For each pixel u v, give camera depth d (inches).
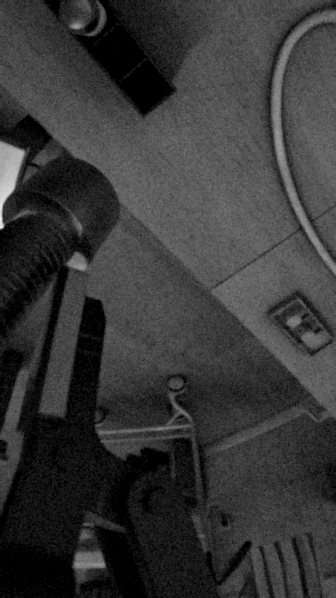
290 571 53.09
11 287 2.94
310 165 14.37
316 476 75.31
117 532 2.78
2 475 113.30
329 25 10.88
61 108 12.42
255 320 20.19
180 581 2.12
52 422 2.53
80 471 2.25
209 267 17.62
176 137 13.45
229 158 14.09
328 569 61.85
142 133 13.27
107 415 85.38
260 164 14.30
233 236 16.53
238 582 71.16
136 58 11.34
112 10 8.55
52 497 2.07
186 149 13.78
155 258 58.48
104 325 3.23
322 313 20.19
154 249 57.35
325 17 10.41
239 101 12.61
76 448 2.27
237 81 12.12
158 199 15.14
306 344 21.66
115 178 14.41
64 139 13.20
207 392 83.88
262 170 14.48
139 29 10.84
